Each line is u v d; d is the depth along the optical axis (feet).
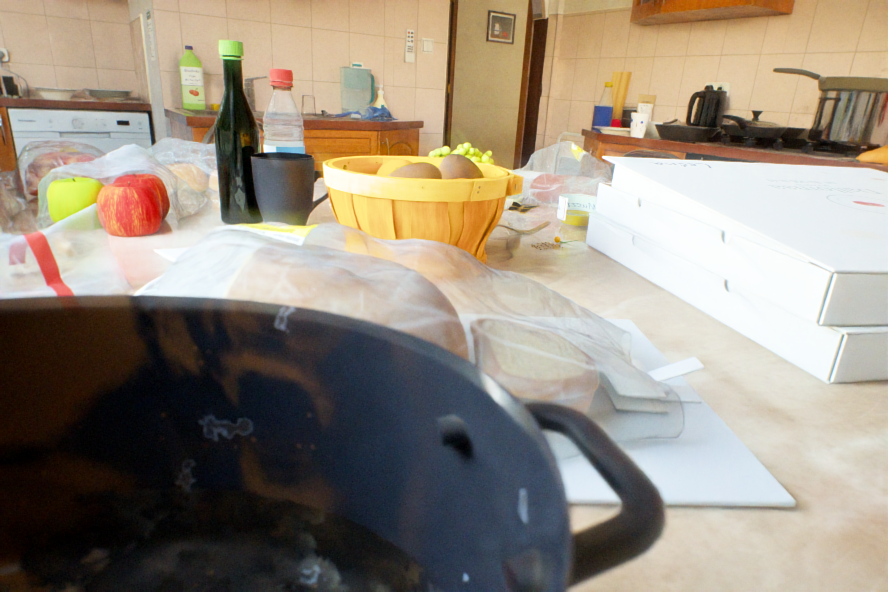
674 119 9.380
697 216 1.968
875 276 1.398
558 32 12.164
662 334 1.743
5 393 0.723
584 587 0.815
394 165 2.356
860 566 0.885
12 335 0.708
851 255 1.489
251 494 0.815
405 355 0.667
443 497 0.654
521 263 2.405
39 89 9.300
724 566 0.868
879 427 1.290
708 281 1.920
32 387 0.732
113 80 11.011
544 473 0.452
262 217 2.633
